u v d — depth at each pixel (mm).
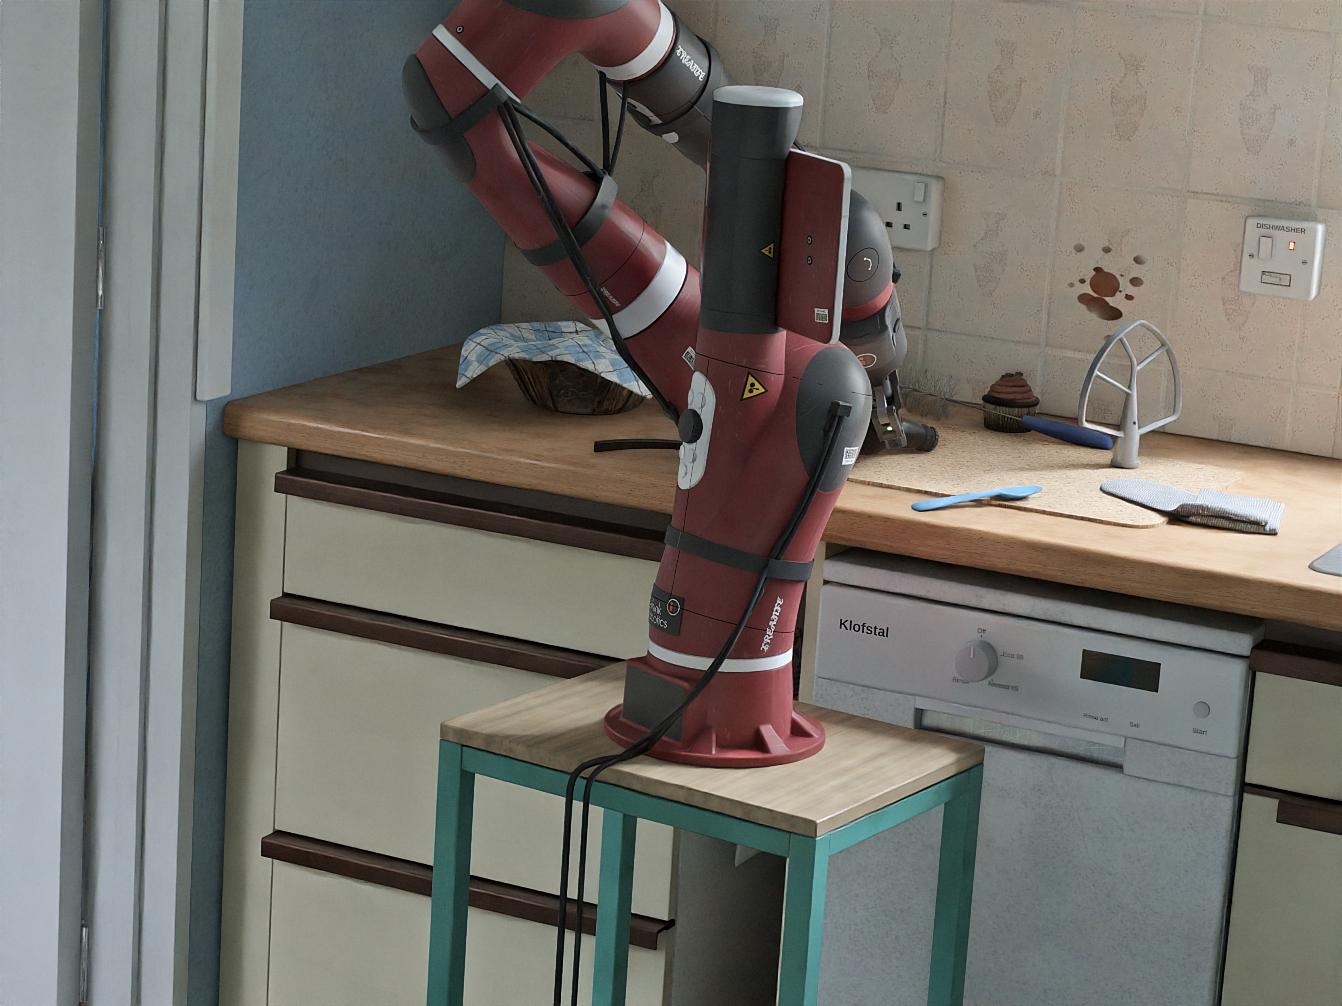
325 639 3636
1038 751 3279
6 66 3544
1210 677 3159
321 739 3662
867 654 3320
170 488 3592
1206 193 3704
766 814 2917
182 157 3511
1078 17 3737
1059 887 3272
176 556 3603
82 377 3588
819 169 2934
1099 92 3741
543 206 3060
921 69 3834
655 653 3078
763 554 3019
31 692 3672
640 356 3195
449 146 3042
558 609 3494
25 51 3528
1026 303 3824
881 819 2994
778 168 2975
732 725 3051
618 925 3392
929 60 3827
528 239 3106
